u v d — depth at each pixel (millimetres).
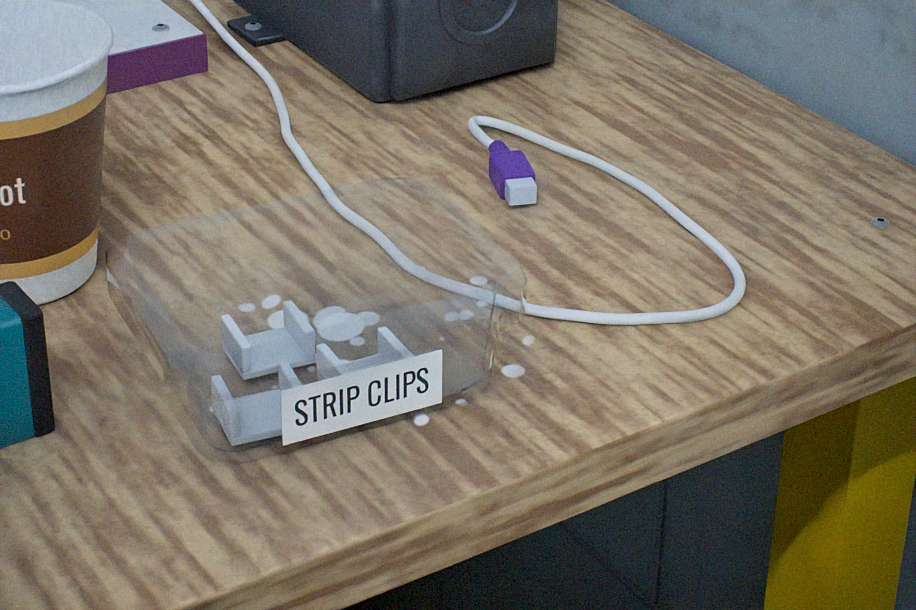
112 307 653
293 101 811
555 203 727
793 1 818
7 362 564
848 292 666
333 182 741
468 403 601
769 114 803
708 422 605
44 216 633
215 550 532
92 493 555
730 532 953
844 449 731
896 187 741
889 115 781
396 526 544
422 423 590
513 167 728
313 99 813
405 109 804
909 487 759
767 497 918
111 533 538
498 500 564
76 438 581
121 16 851
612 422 592
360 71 809
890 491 752
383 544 544
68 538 536
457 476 565
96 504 550
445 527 556
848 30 791
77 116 624
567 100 814
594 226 710
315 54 844
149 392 605
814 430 745
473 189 737
